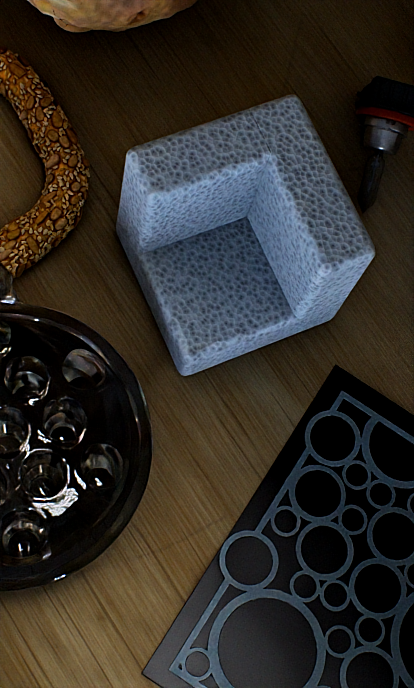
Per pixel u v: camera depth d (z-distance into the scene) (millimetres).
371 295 522
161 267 485
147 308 505
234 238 494
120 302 505
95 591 464
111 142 529
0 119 525
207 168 447
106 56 543
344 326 515
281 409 499
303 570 477
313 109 549
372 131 523
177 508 479
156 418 490
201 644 462
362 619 474
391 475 495
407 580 481
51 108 513
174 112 538
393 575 482
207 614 466
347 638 471
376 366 511
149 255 486
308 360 508
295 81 553
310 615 471
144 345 500
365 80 558
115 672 455
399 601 478
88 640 457
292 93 550
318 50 560
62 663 453
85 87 536
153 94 540
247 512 482
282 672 463
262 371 503
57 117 509
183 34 553
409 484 495
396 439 501
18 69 515
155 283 483
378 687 466
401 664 470
